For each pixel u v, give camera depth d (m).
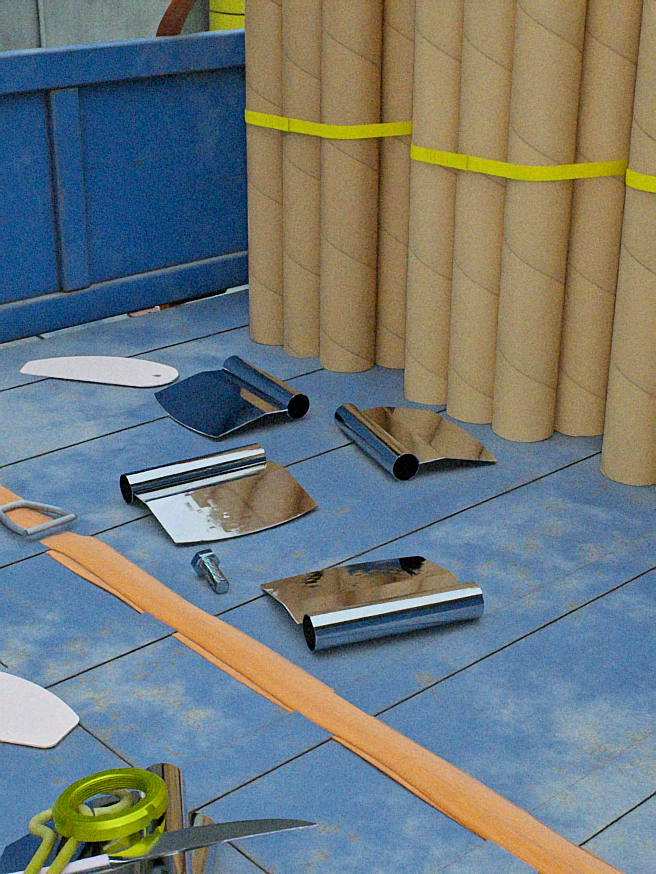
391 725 0.847
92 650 0.920
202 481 1.130
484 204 1.211
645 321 1.113
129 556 1.046
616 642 0.937
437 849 0.742
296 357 1.457
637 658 0.919
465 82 1.186
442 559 1.045
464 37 1.177
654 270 1.096
